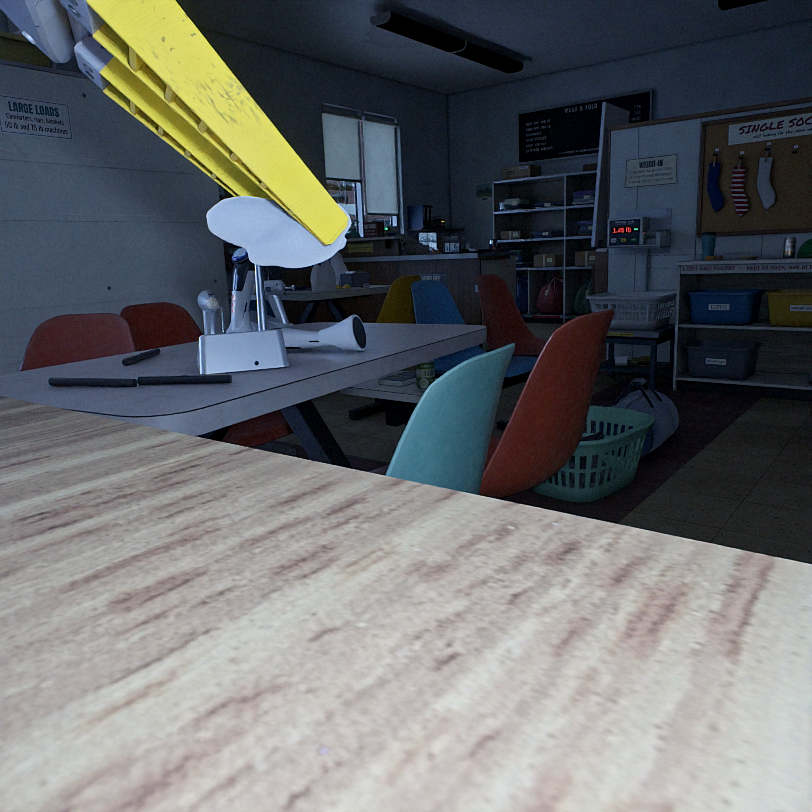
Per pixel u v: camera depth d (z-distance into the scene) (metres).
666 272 4.739
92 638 0.207
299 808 0.140
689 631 0.198
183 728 0.165
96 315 1.793
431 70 8.192
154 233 2.233
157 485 0.347
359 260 6.387
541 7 6.197
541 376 1.260
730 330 4.549
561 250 8.858
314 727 0.164
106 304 2.128
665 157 4.599
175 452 0.406
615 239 4.754
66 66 5.446
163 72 0.216
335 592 0.229
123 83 0.279
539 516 0.287
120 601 0.229
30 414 0.528
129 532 0.287
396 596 0.225
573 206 8.191
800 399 4.033
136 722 0.168
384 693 0.175
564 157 8.567
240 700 0.175
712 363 4.309
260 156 0.244
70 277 2.032
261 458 0.387
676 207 4.619
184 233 2.320
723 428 3.501
